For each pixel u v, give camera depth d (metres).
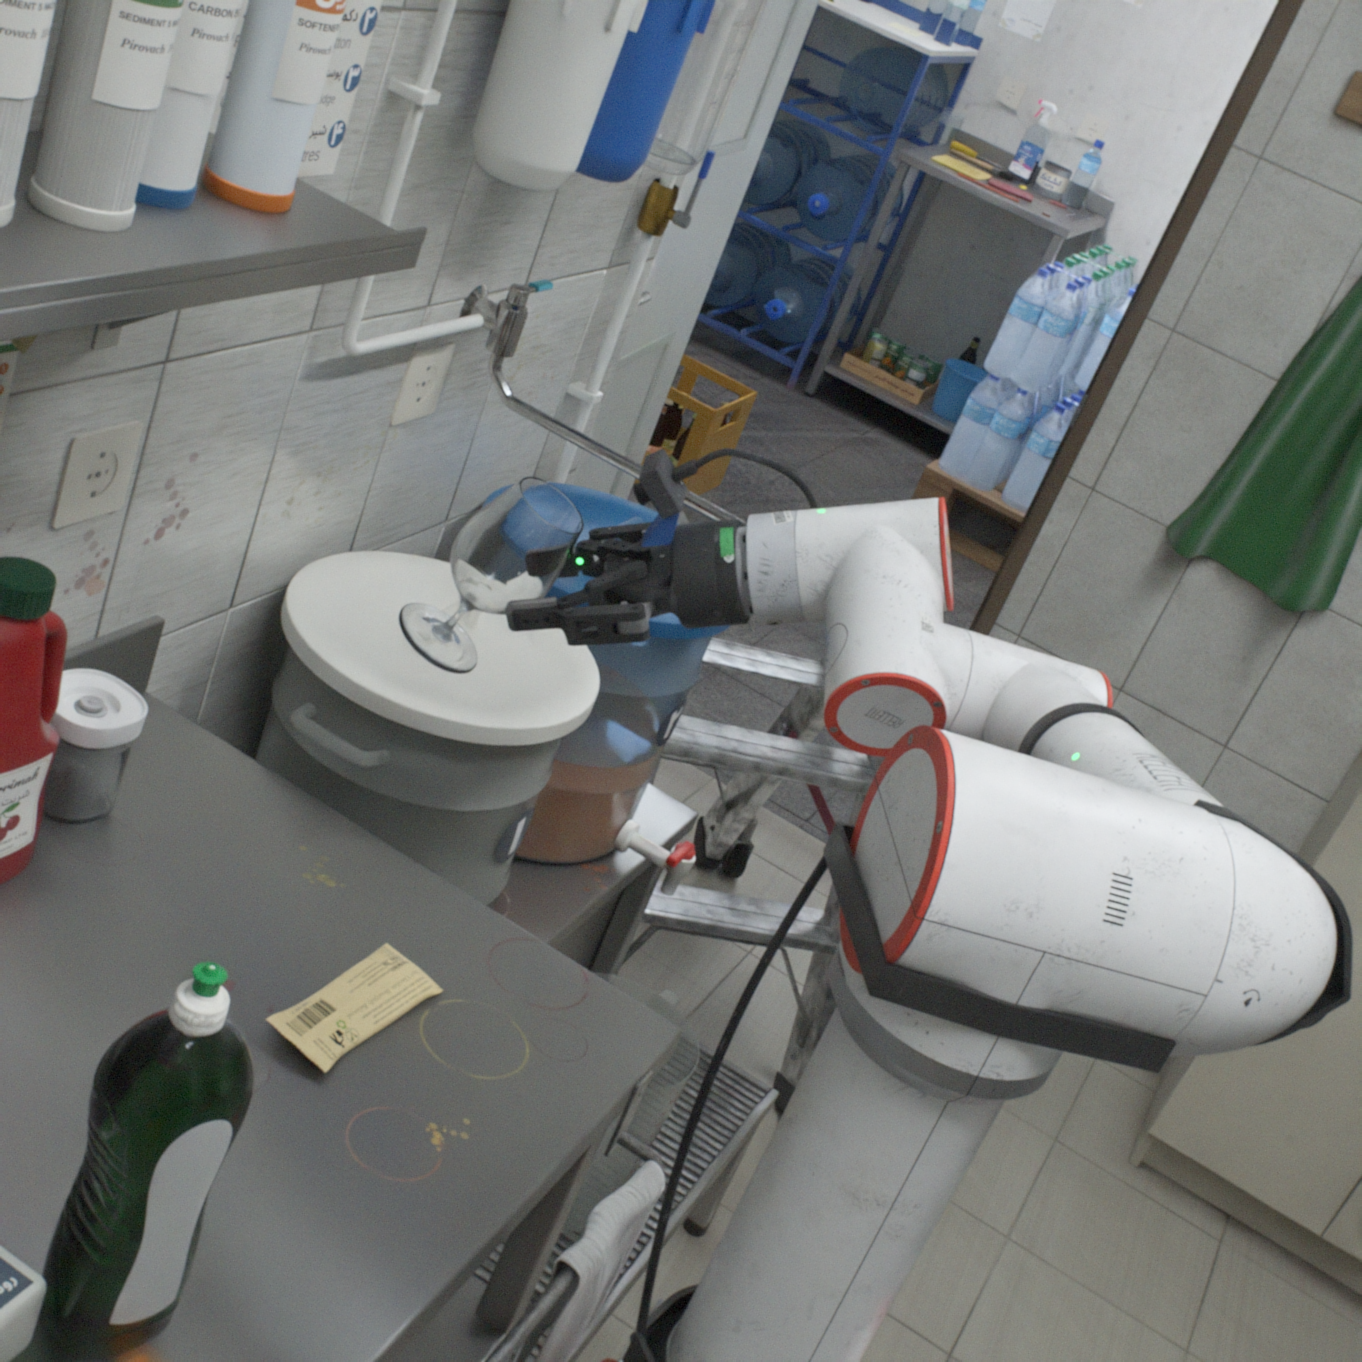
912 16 6.247
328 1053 1.428
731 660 3.071
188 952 1.488
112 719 1.539
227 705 1.967
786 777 2.852
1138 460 3.227
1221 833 0.855
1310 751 3.240
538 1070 1.516
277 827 1.672
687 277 3.299
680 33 1.811
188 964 1.476
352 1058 1.451
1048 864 0.812
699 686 4.155
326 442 1.871
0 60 1.060
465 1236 1.335
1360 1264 3.102
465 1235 1.336
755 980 0.943
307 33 1.264
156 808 1.633
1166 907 0.823
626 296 2.284
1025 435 5.465
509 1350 1.348
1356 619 3.148
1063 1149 3.165
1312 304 3.042
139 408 1.562
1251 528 3.165
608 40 1.685
